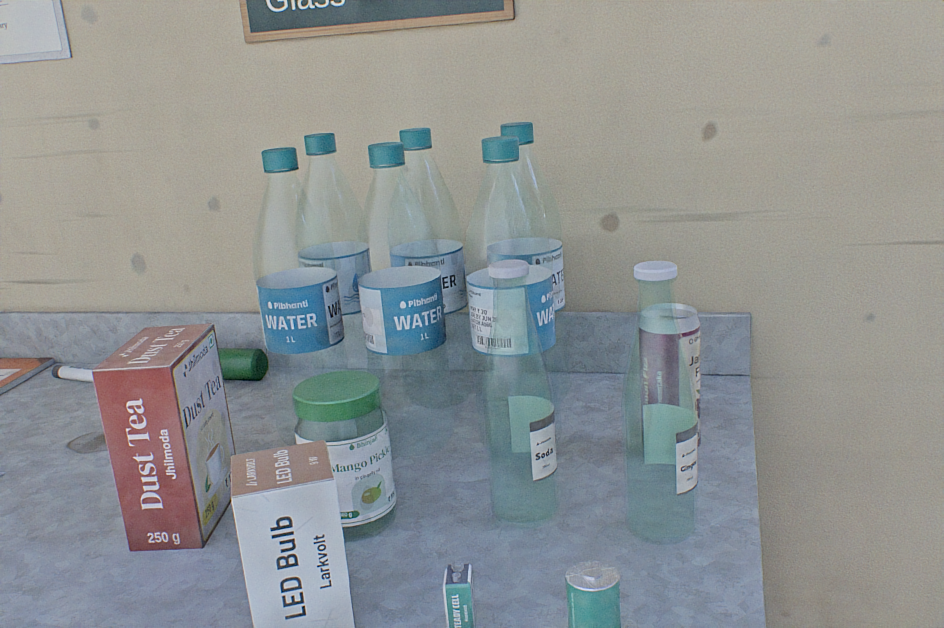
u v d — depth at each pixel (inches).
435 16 39.67
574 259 41.69
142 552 29.62
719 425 35.23
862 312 39.15
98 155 46.41
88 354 48.47
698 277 40.49
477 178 41.71
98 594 27.49
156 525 29.36
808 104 37.23
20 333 49.21
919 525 41.31
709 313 39.52
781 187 38.46
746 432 34.47
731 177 38.86
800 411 41.13
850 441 40.96
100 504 33.08
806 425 41.25
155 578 28.08
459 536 29.00
